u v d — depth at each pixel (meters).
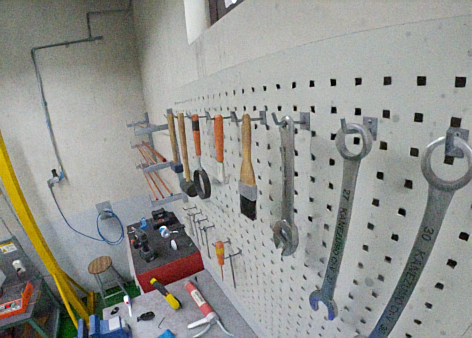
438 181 0.144
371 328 0.290
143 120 2.008
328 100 0.273
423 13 0.155
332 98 0.266
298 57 0.291
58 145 1.626
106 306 1.880
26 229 1.247
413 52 0.161
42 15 1.215
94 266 1.855
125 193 2.105
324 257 0.362
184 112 0.821
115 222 2.117
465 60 0.124
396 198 0.224
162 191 2.320
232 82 0.467
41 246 1.337
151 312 1.048
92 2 1.398
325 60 0.255
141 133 1.040
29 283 1.426
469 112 0.135
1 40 1.097
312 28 0.283
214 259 1.034
